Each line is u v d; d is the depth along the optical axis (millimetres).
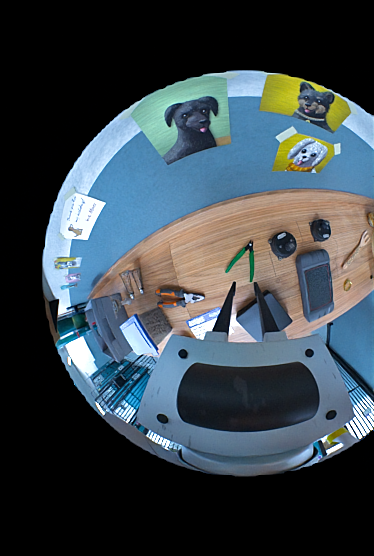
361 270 317
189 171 115
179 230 273
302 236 309
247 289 319
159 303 293
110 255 187
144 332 197
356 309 712
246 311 281
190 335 330
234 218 304
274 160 130
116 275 313
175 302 299
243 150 102
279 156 119
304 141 75
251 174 164
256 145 94
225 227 306
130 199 96
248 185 199
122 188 64
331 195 244
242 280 317
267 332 83
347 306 327
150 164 64
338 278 319
